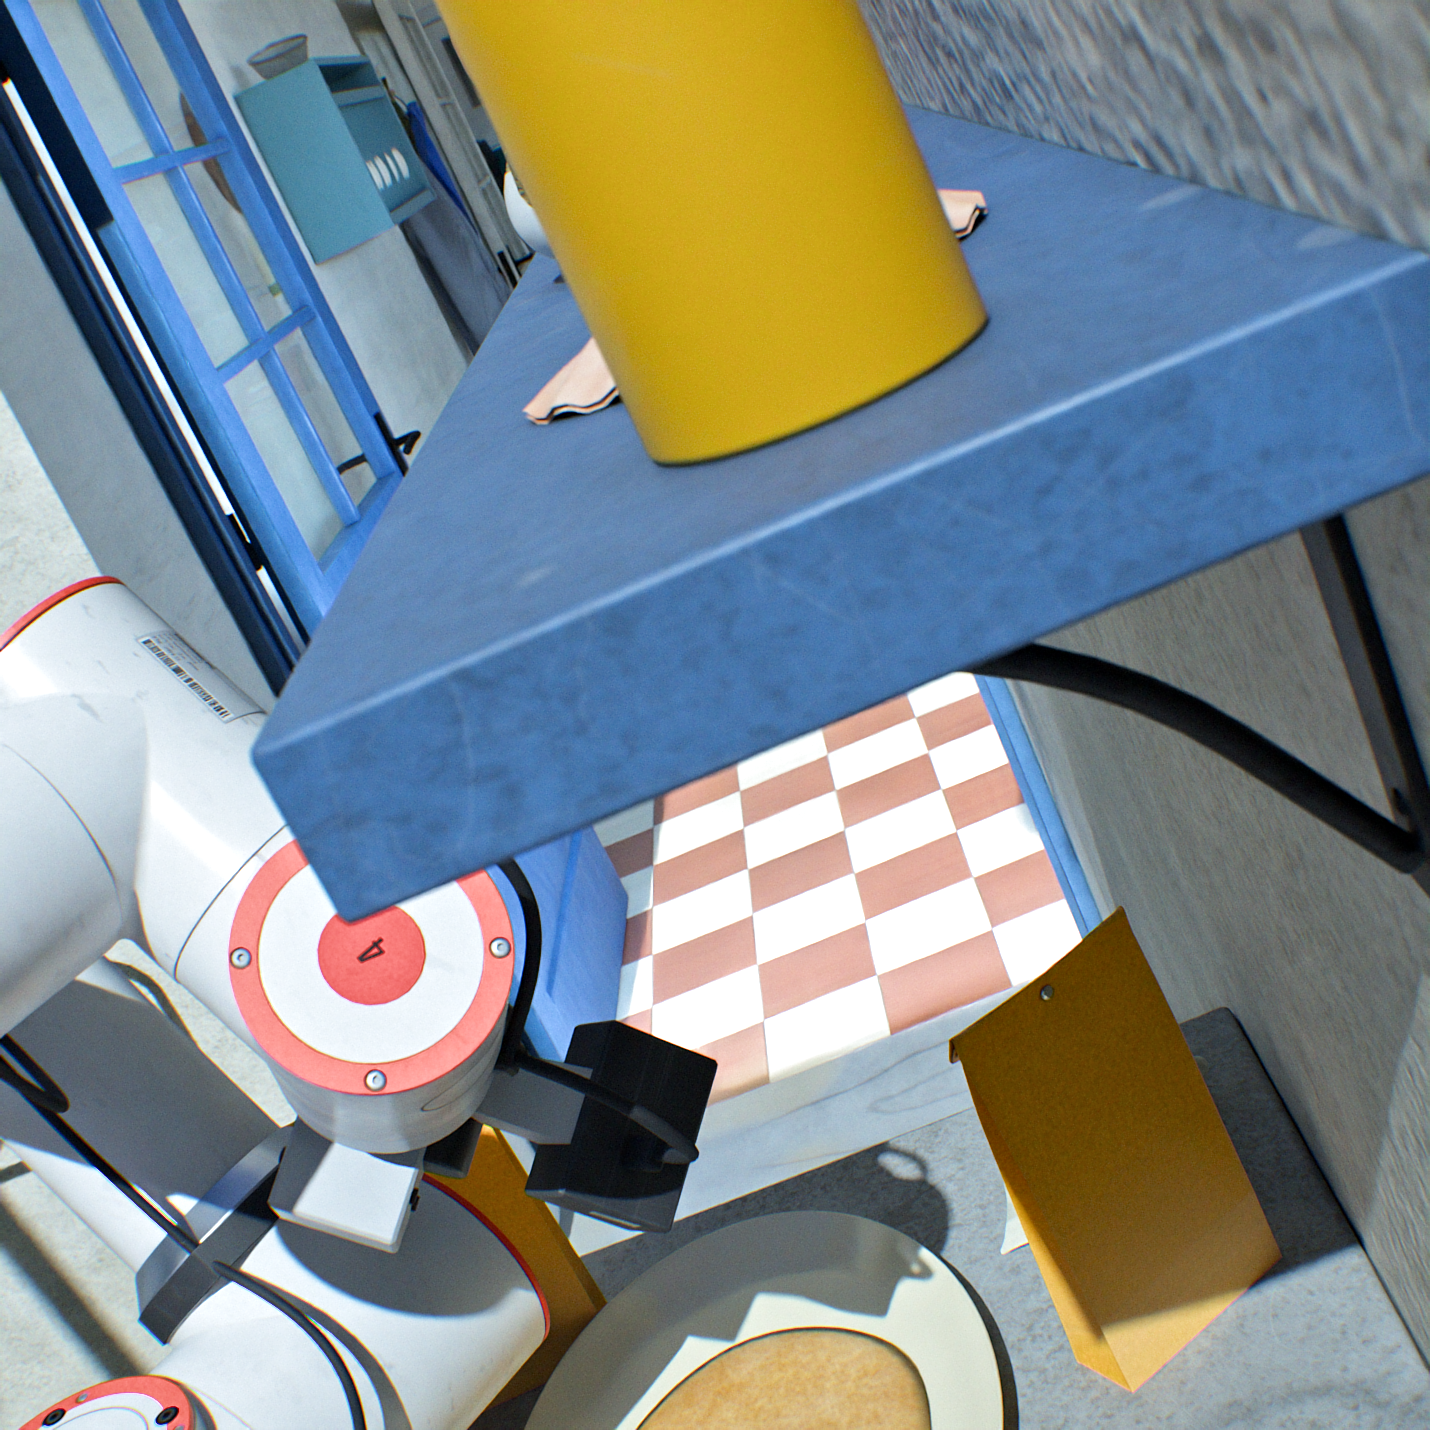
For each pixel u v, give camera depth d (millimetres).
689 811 4115
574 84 267
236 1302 764
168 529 2458
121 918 538
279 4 4821
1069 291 298
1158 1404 812
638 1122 615
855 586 250
